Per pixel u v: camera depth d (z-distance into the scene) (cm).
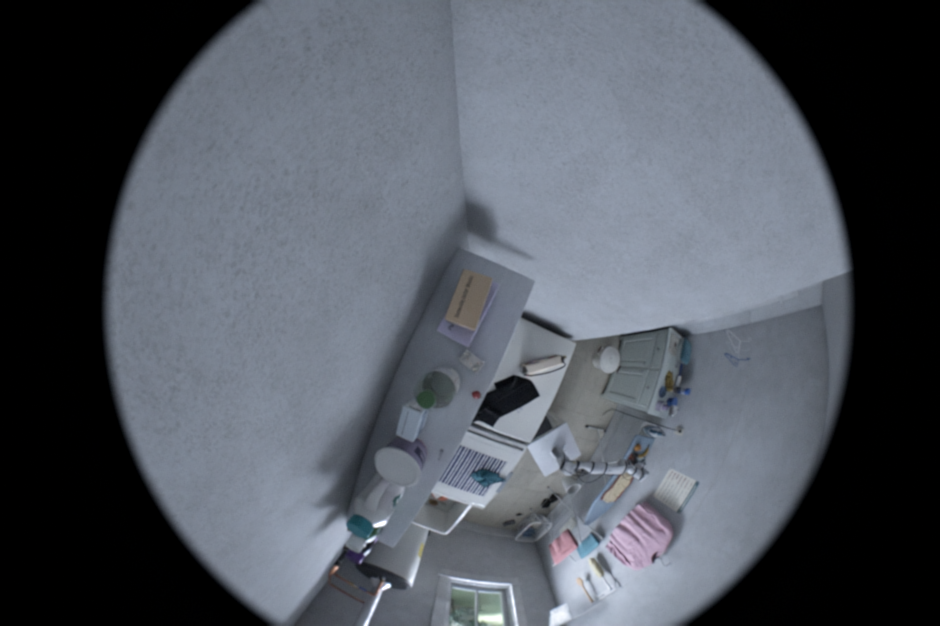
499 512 163.8
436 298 59.2
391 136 16.0
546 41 6.1
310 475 19.1
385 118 13.2
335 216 15.9
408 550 61.2
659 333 138.1
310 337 18.5
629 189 22.6
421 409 44.3
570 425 191.5
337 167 12.5
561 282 67.5
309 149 8.3
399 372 54.7
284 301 13.1
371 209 20.8
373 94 9.3
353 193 16.6
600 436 185.9
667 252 27.5
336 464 30.1
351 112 9.1
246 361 8.7
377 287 30.5
